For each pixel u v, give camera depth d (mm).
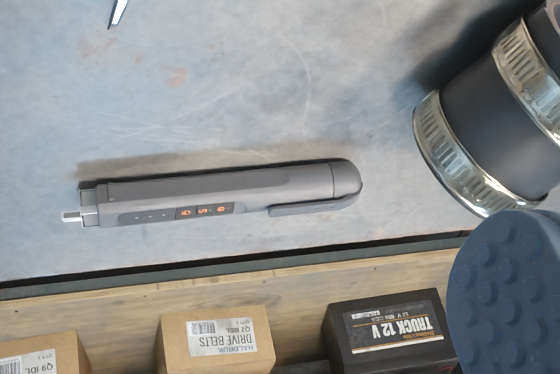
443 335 2131
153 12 310
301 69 357
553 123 315
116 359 2176
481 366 90
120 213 386
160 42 325
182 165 399
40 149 366
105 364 2189
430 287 2213
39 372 1900
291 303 2108
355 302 2164
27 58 317
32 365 1909
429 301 2186
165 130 373
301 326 2254
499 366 87
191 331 1983
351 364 2059
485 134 336
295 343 2352
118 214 387
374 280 2096
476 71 347
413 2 336
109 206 384
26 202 398
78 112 350
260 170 408
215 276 1932
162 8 310
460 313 95
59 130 357
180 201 392
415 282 2162
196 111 366
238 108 371
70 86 335
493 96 333
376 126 406
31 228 418
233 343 1988
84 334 2003
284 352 2395
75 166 382
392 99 390
